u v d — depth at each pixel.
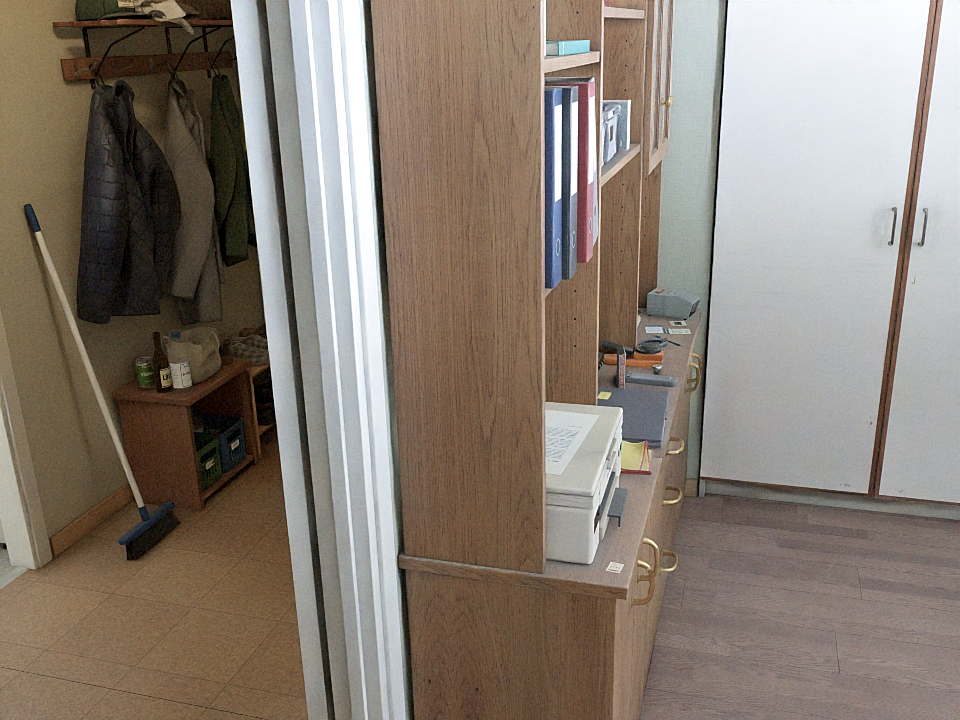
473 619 1.782
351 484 1.614
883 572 3.017
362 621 1.708
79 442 3.331
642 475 2.071
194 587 3.040
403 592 1.832
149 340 3.675
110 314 3.238
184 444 3.446
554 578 1.694
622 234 2.696
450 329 1.594
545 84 1.624
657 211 3.179
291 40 1.380
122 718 2.460
